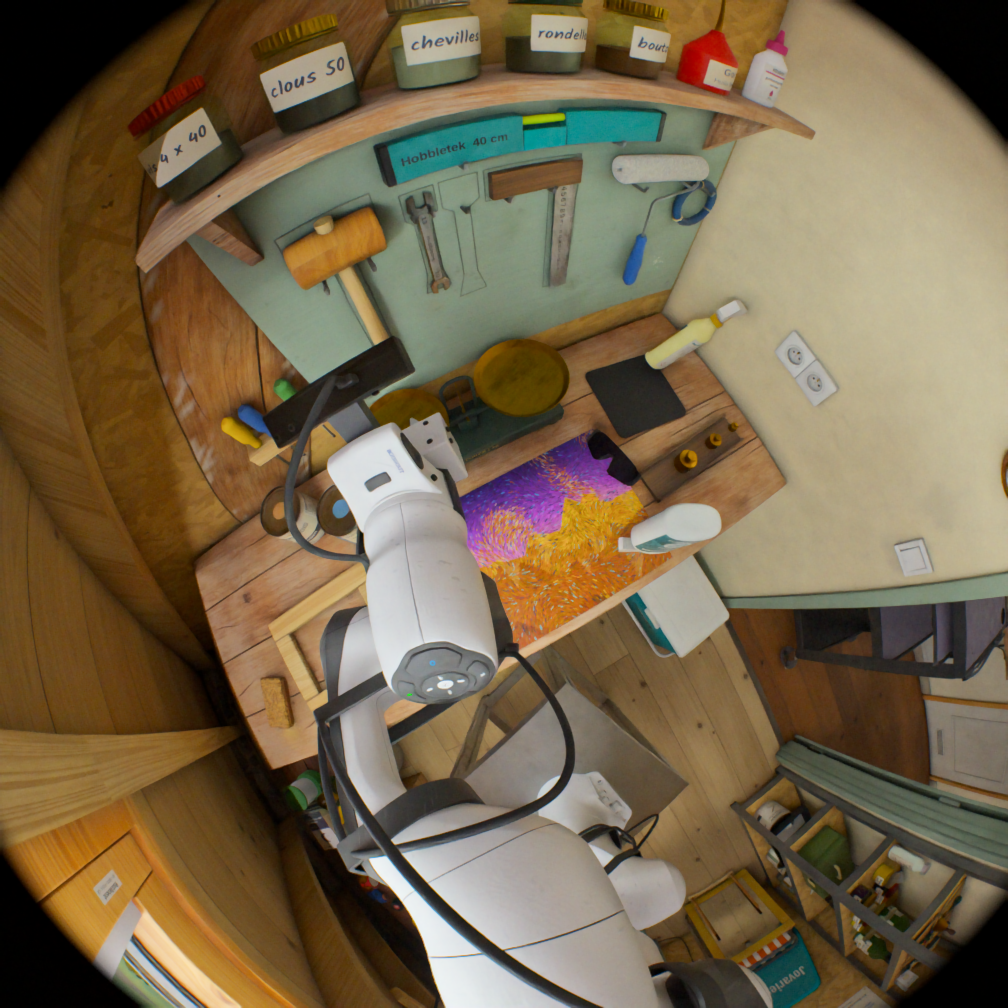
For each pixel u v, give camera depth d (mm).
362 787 173
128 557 412
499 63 174
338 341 462
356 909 928
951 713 1044
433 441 326
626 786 635
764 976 453
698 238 614
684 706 1438
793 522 820
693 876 1204
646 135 294
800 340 538
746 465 773
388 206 306
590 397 807
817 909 673
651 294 789
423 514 259
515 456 775
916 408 361
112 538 351
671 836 1280
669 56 180
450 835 127
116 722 261
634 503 750
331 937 354
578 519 743
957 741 937
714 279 656
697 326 659
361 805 113
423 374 648
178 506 549
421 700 215
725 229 535
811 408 608
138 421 339
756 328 636
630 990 59
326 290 312
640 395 805
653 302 829
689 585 1258
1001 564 242
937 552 399
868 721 1351
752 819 1115
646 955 164
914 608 861
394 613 205
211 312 302
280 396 468
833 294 414
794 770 1217
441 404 634
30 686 91
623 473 730
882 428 453
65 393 162
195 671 1201
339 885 1135
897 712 1341
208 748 491
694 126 296
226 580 712
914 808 456
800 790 1194
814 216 343
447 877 115
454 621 205
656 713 1434
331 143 139
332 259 290
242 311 334
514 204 381
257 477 647
